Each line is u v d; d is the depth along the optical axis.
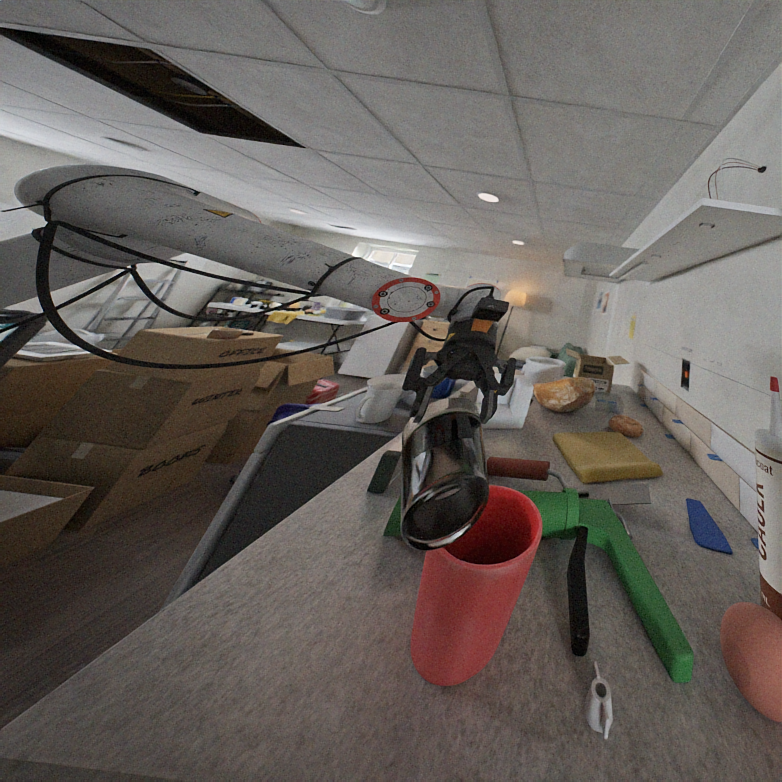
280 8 0.706
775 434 0.332
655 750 0.184
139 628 0.209
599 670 0.222
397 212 2.450
